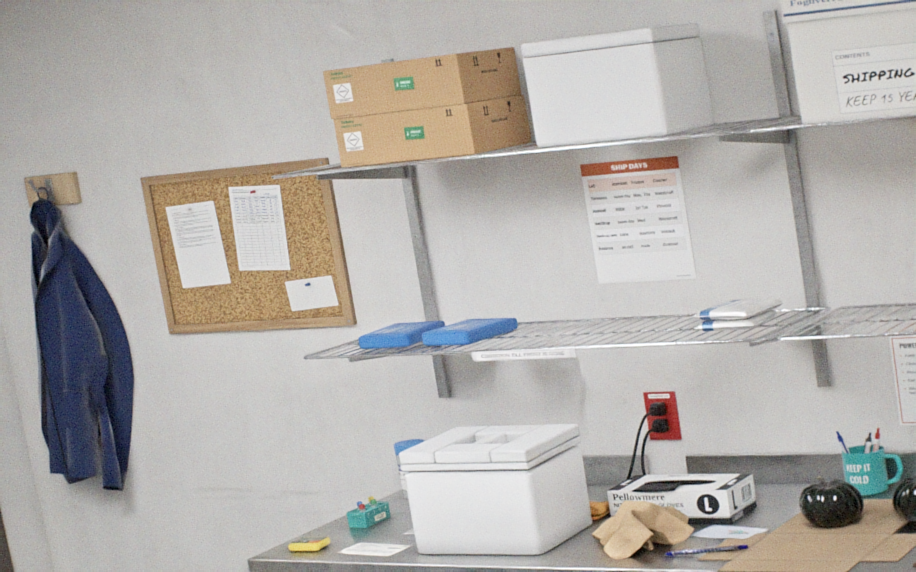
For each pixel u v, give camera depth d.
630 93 3.612
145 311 4.700
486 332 3.950
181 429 4.720
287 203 4.414
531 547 3.620
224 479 4.684
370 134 3.909
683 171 3.923
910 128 3.667
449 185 4.203
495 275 4.192
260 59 4.382
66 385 4.695
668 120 3.600
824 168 3.771
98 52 4.612
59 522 4.994
